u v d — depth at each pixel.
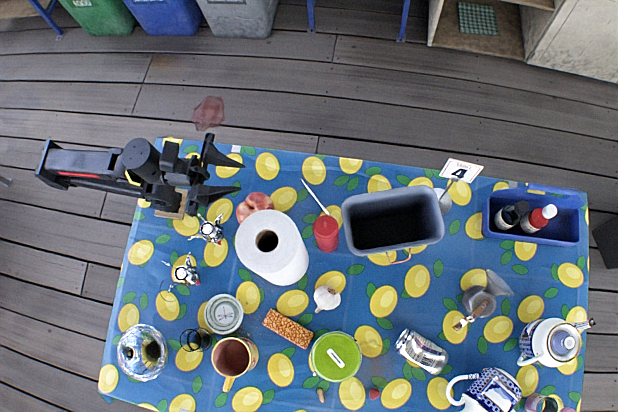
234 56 2.065
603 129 1.832
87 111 2.027
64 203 1.874
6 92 2.128
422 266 0.964
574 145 1.816
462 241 0.976
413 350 0.853
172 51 2.104
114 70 2.095
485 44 1.914
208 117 1.960
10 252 1.813
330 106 1.940
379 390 0.885
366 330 0.928
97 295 1.730
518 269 0.946
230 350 0.916
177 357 0.929
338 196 1.027
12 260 1.800
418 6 2.106
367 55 2.019
